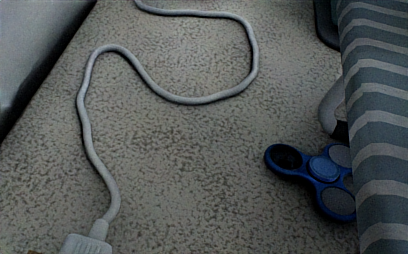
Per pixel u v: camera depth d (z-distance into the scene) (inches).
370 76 9.78
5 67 13.58
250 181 13.23
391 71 9.97
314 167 13.11
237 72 16.86
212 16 19.26
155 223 11.85
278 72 17.17
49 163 12.82
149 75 16.11
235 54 17.66
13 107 14.94
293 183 13.38
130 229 11.63
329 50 18.66
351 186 13.57
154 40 17.67
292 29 19.47
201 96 15.65
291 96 16.24
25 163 12.71
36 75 16.23
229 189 12.93
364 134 8.68
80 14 19.46
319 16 20.05
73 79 15.47
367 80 9.71
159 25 18.45
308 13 20.62
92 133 13.82
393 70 10.00
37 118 13.99
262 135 14.65
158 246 11.38
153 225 11.80
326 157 13.45
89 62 15.83
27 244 11.00
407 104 9.20
